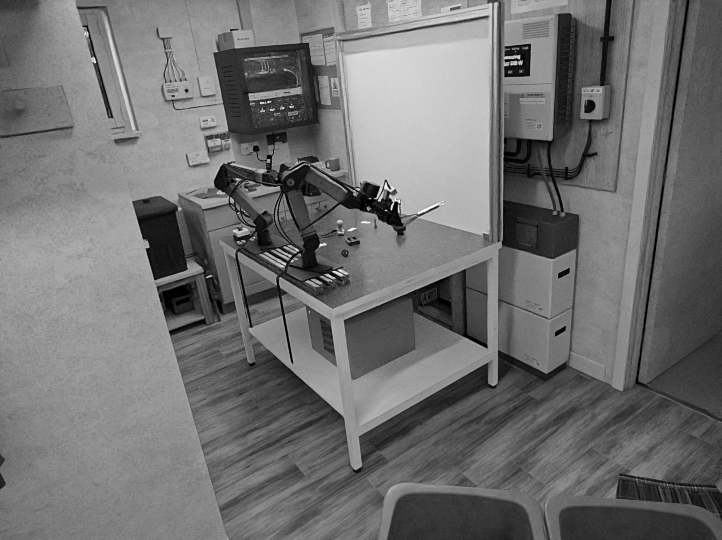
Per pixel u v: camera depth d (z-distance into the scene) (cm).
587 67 212.2
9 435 125.4
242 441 240.0
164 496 155.2
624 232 222.3
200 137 370.7
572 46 212.7
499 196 219.7
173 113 355.7
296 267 209.4
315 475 215.6
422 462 216.4
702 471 197.6
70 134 116.1
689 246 233.0
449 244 230.8
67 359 128.6
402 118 259.0
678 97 198.5
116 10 320.1
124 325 134.6
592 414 233.5
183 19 343.6
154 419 146.6
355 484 208.8
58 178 117.0
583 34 209.4
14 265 116.5
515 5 230.9
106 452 140.9
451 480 205.8
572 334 262.4
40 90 109.2
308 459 224.8
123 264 130.3
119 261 129.6
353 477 212.4
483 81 210.1
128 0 322.4
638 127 204.0
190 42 349.9
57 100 111.4
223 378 291.5
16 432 126.2
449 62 222.1
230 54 336.4
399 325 246.1
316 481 212.4
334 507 199.1
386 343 244.1
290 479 214.9
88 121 117.5
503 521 91.6
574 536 89.6
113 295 130.9
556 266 235.1
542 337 251.0
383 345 243.3
